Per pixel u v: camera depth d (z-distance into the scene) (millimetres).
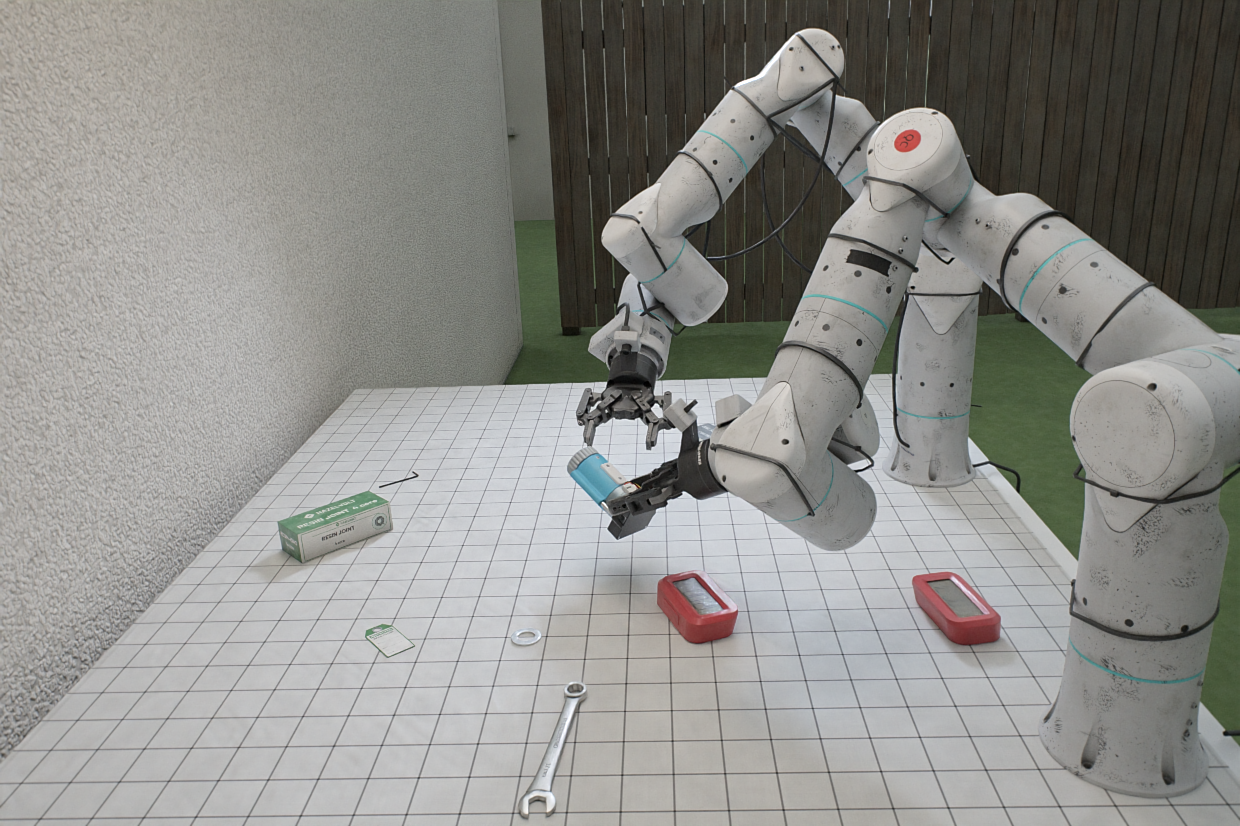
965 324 1583
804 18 4954
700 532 1529
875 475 1716
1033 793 956
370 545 1531
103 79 1397
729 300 5451
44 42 1265
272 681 1188
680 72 5059
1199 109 5037
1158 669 917
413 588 1394
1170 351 930
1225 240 5253
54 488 1263
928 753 1018
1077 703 981
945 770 992
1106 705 952
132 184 1467
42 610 1233
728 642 1231
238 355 1815
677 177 1491
